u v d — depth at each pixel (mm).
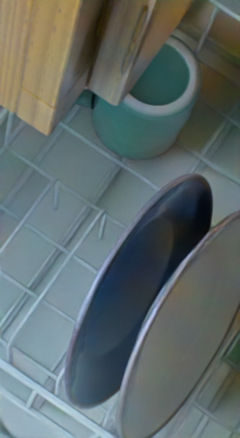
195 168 1073
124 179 1061
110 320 909
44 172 1029
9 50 512
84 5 448
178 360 954
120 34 488
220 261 932
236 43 1121
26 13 473
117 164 1044
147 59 538
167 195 872
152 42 515
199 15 1124
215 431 1006
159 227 910
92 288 821
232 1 1133
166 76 968
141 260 909
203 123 1087
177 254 967
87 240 1039
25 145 1057
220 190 1071
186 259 828
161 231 918
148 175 1065
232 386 1020
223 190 1071
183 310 907
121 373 962
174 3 502
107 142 1031
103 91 542
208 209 956
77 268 1031
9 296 1015
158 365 914
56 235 1037
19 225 932
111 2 471
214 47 1105
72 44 475
